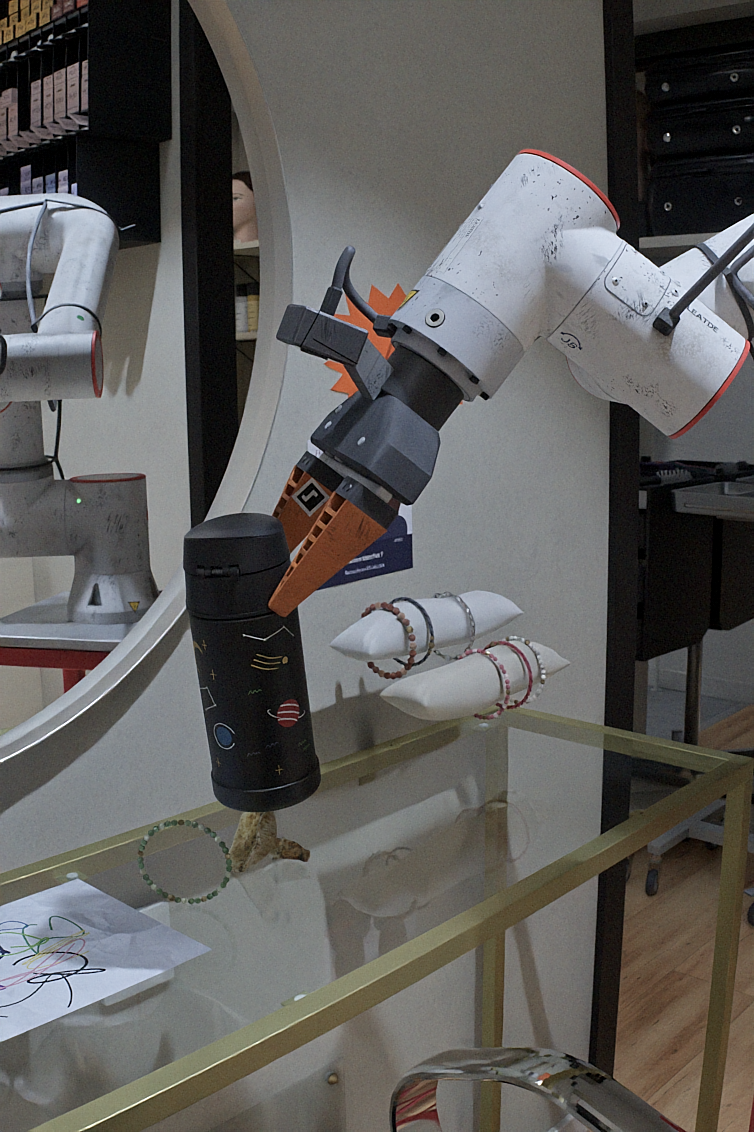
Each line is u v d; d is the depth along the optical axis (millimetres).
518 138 1322
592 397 1487
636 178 1493
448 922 816
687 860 2748
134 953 772
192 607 687
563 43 1370
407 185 1193
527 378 1380
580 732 1261
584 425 1480
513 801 1454
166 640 1029
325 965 1229
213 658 685
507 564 1389
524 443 1389
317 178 1099
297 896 1186
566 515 1470
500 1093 1443
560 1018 1611
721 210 2369
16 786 929
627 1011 2085
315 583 670
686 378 677
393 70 1158
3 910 833
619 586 1558
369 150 1146
